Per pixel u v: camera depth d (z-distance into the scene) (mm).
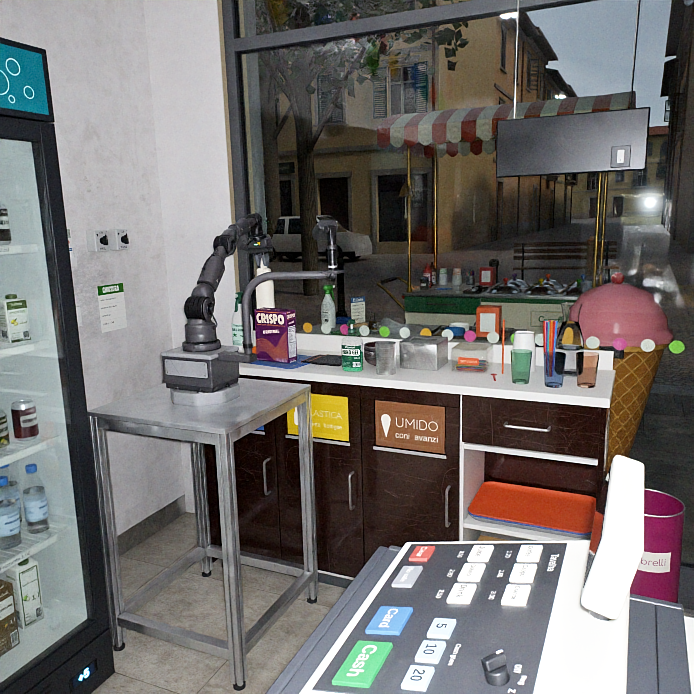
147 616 2517
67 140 2574
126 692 2122
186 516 3343
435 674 617
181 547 3031
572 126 2254
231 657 2092
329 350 2824
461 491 2322
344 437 2460
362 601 816
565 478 2506
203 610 2543
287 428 2568
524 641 638
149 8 2902
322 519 2570
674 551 2181
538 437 2149
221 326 3077
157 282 3092
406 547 902
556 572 750
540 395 2099
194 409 2139
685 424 4555
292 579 2739
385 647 671
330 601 2577
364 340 2745
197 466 2671
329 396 2453
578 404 2056
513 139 2341
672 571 2194
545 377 2290
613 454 3040
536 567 768
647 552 2178
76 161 2619
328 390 2445
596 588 553
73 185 2612
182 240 3073
